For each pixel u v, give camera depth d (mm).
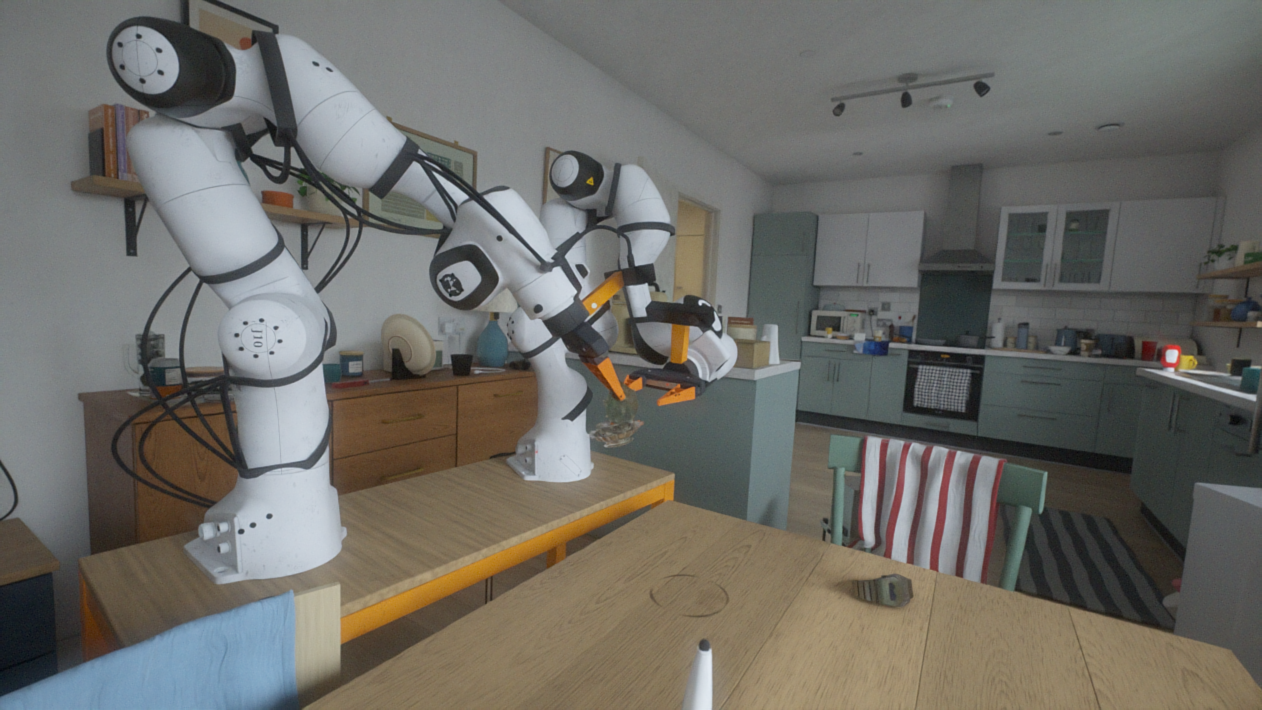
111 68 589
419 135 2304
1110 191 4590
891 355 5044
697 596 727
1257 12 2402
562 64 3035
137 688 465
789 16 2622
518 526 939
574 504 1054
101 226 1517
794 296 5501
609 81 3410
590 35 2904
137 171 667
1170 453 2768
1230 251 3538
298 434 743
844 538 2296
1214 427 2312
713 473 2255
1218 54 2778
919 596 756
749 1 2512
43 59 1397
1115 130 3909
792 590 755
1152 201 4211
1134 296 4535
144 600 666
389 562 791
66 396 1489
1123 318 4580
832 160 5018
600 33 2878
